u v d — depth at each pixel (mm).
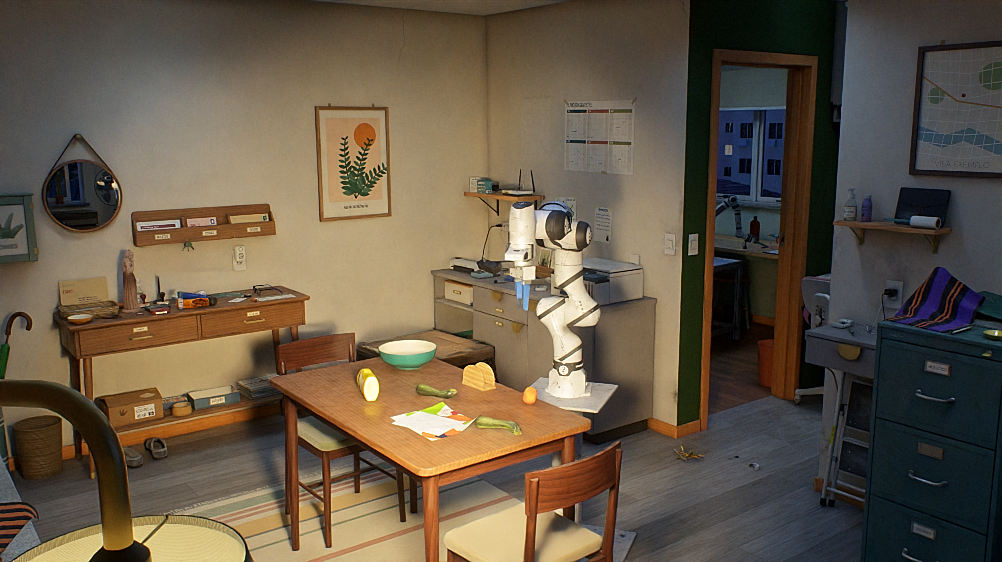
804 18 5032
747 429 4983
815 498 4063
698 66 4541
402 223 5660
